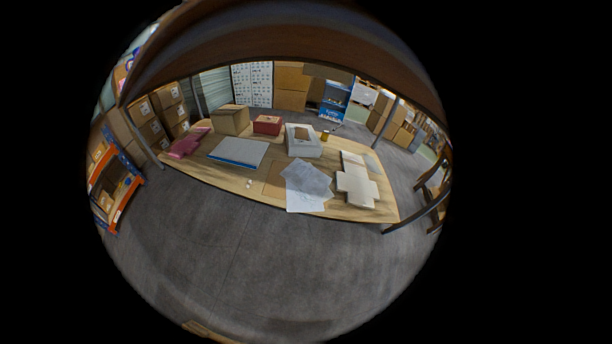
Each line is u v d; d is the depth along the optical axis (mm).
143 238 414
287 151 825
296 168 711
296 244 546
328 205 532
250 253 513
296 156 788
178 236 520
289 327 167
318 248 516
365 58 187
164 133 972
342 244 509
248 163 737
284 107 1876
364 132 1520
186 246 487
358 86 2679
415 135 995
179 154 778
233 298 311
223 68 1430
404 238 368
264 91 1761
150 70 123
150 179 828
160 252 399
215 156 788
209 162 754
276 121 919
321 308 241
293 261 478
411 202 566
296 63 1244
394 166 955
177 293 234
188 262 417
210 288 332
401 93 353
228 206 713
